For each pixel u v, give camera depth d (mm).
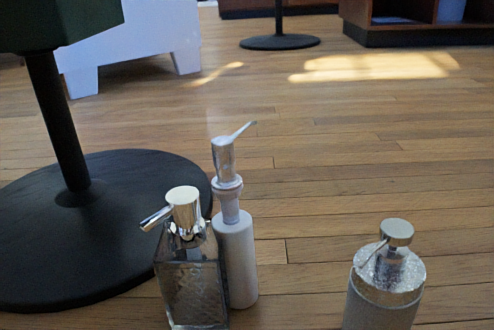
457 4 1793
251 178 740
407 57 1616
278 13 1994
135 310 460
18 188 708
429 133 876
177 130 996
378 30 1801
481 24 1708
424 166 736
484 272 470
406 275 330
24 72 1930
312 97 1172
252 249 420
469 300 432
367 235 560
